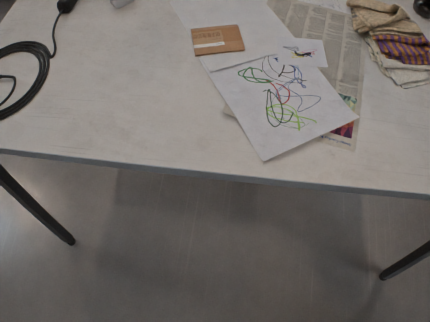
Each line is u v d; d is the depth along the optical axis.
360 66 0.748
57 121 0.687
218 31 0.796
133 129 0.673
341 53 0.767
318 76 0.731
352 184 0.611
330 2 0.864
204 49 0.767
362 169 0.625
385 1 0.882
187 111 0.691
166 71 0.743
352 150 0.644
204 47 0.770
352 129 0.667
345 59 0.757
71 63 0.766
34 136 0.671
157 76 0.737
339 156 0.639
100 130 0.674
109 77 0.739
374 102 0.700
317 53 0.765
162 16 0.835
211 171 0.628
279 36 0.791
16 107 0.705
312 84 0.721
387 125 0.672
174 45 0.781
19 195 1.007
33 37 0.823
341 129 0.667
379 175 0.619
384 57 0.744
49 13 0.870
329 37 0.794
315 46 0.776
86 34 0.813
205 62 0.751
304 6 0.851
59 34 0.820
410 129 0.668
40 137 0.669
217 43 0.776
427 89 0.721
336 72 0.738
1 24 0.867
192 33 0.794
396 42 0.740
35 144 0.661
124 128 0.675
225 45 0.772
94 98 0.713
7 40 0.827
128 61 0.761
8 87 0.740
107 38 0.802
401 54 0.726
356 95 0.708
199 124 0.676
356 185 0.610
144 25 0.820
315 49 0.771
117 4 0.844
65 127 0.679
